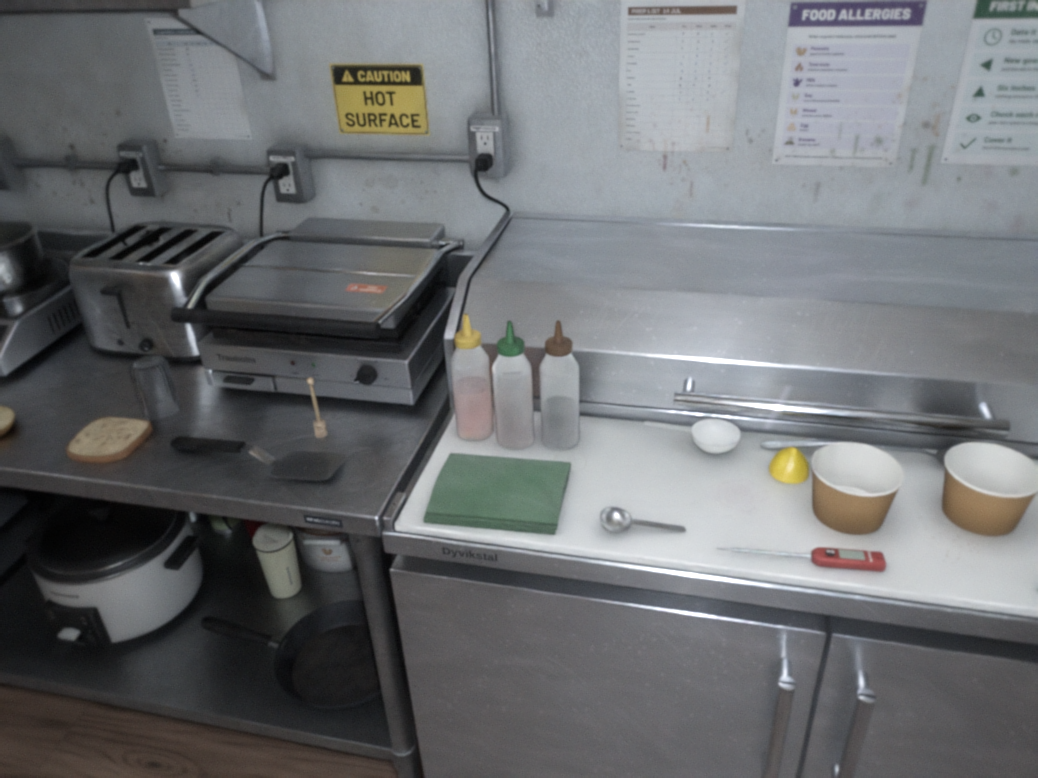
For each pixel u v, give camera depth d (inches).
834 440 49.57
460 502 46.38
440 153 67.09
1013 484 44.51
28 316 64.51
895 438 50.09
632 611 45.11
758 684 45.74
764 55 58.30
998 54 54.91
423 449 54.71
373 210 71.85
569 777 54.32
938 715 43.77
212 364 59.14
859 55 56.86
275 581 75.67
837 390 49.44
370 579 53.35
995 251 55.96
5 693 81.99
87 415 58.80
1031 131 56.79
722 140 61.91
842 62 57.33
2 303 66.06
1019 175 58.44
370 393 57.11
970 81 56.10
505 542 44.78
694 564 42.47
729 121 61.09
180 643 73.06
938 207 60.81
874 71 57.15
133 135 73.61
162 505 51.91
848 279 53.31
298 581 77.28
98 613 69.92
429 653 51.09
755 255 57.16
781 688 42.25
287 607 76.12
